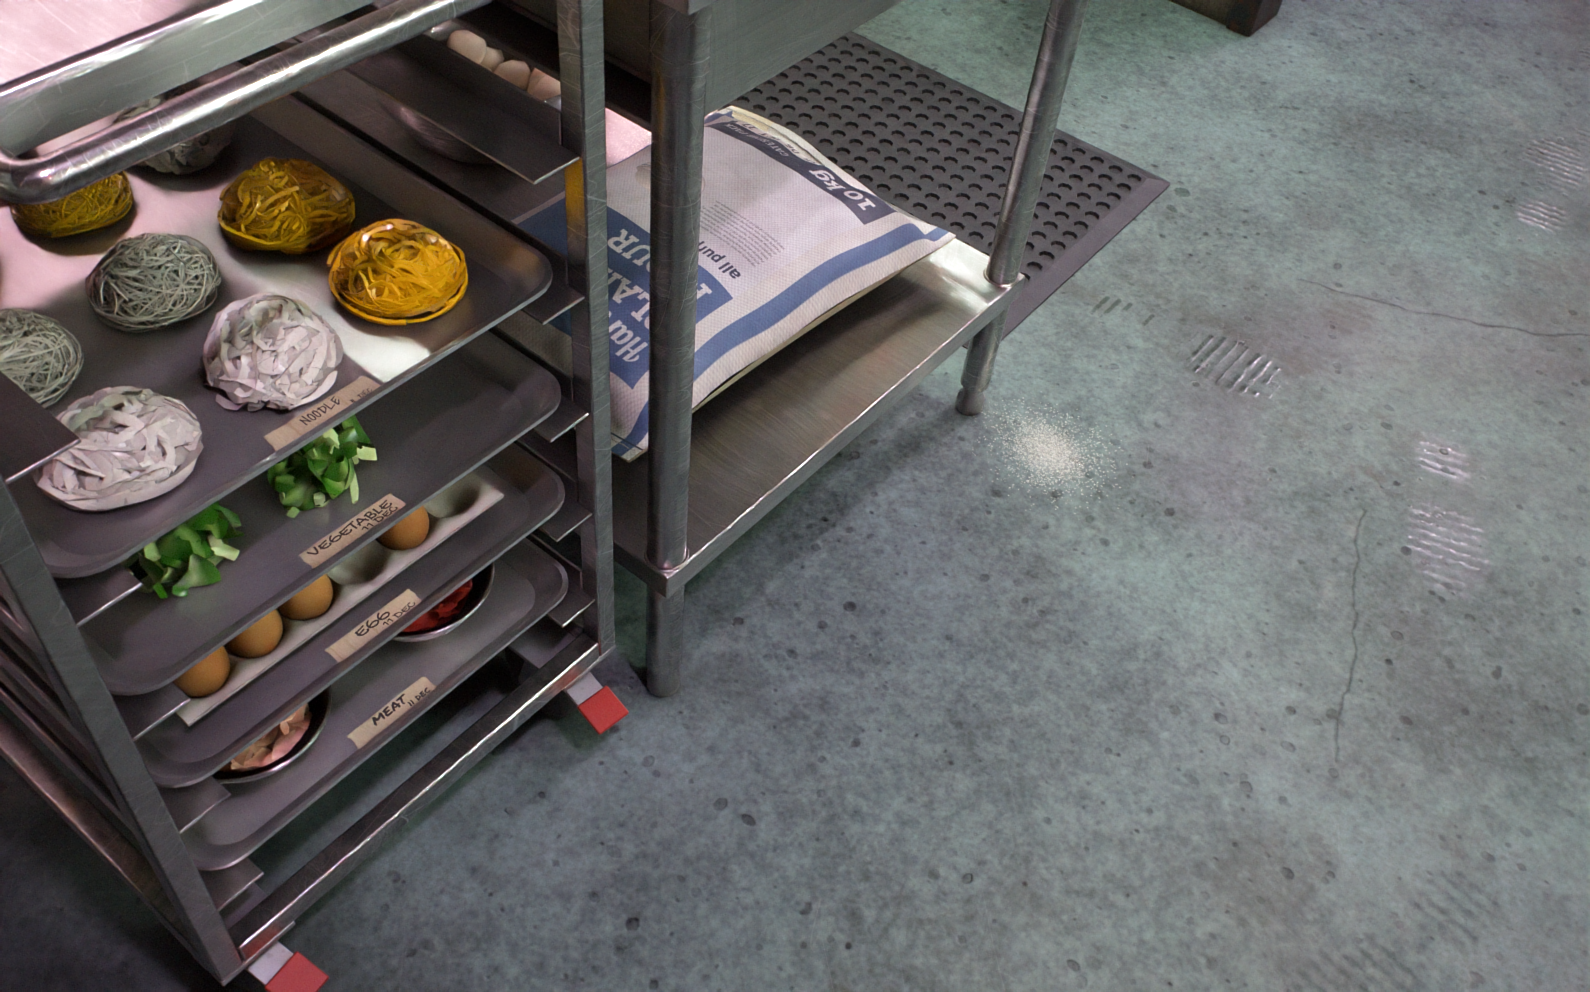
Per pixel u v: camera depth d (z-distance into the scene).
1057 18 1.397
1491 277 2.110
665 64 0.923
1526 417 1.901
